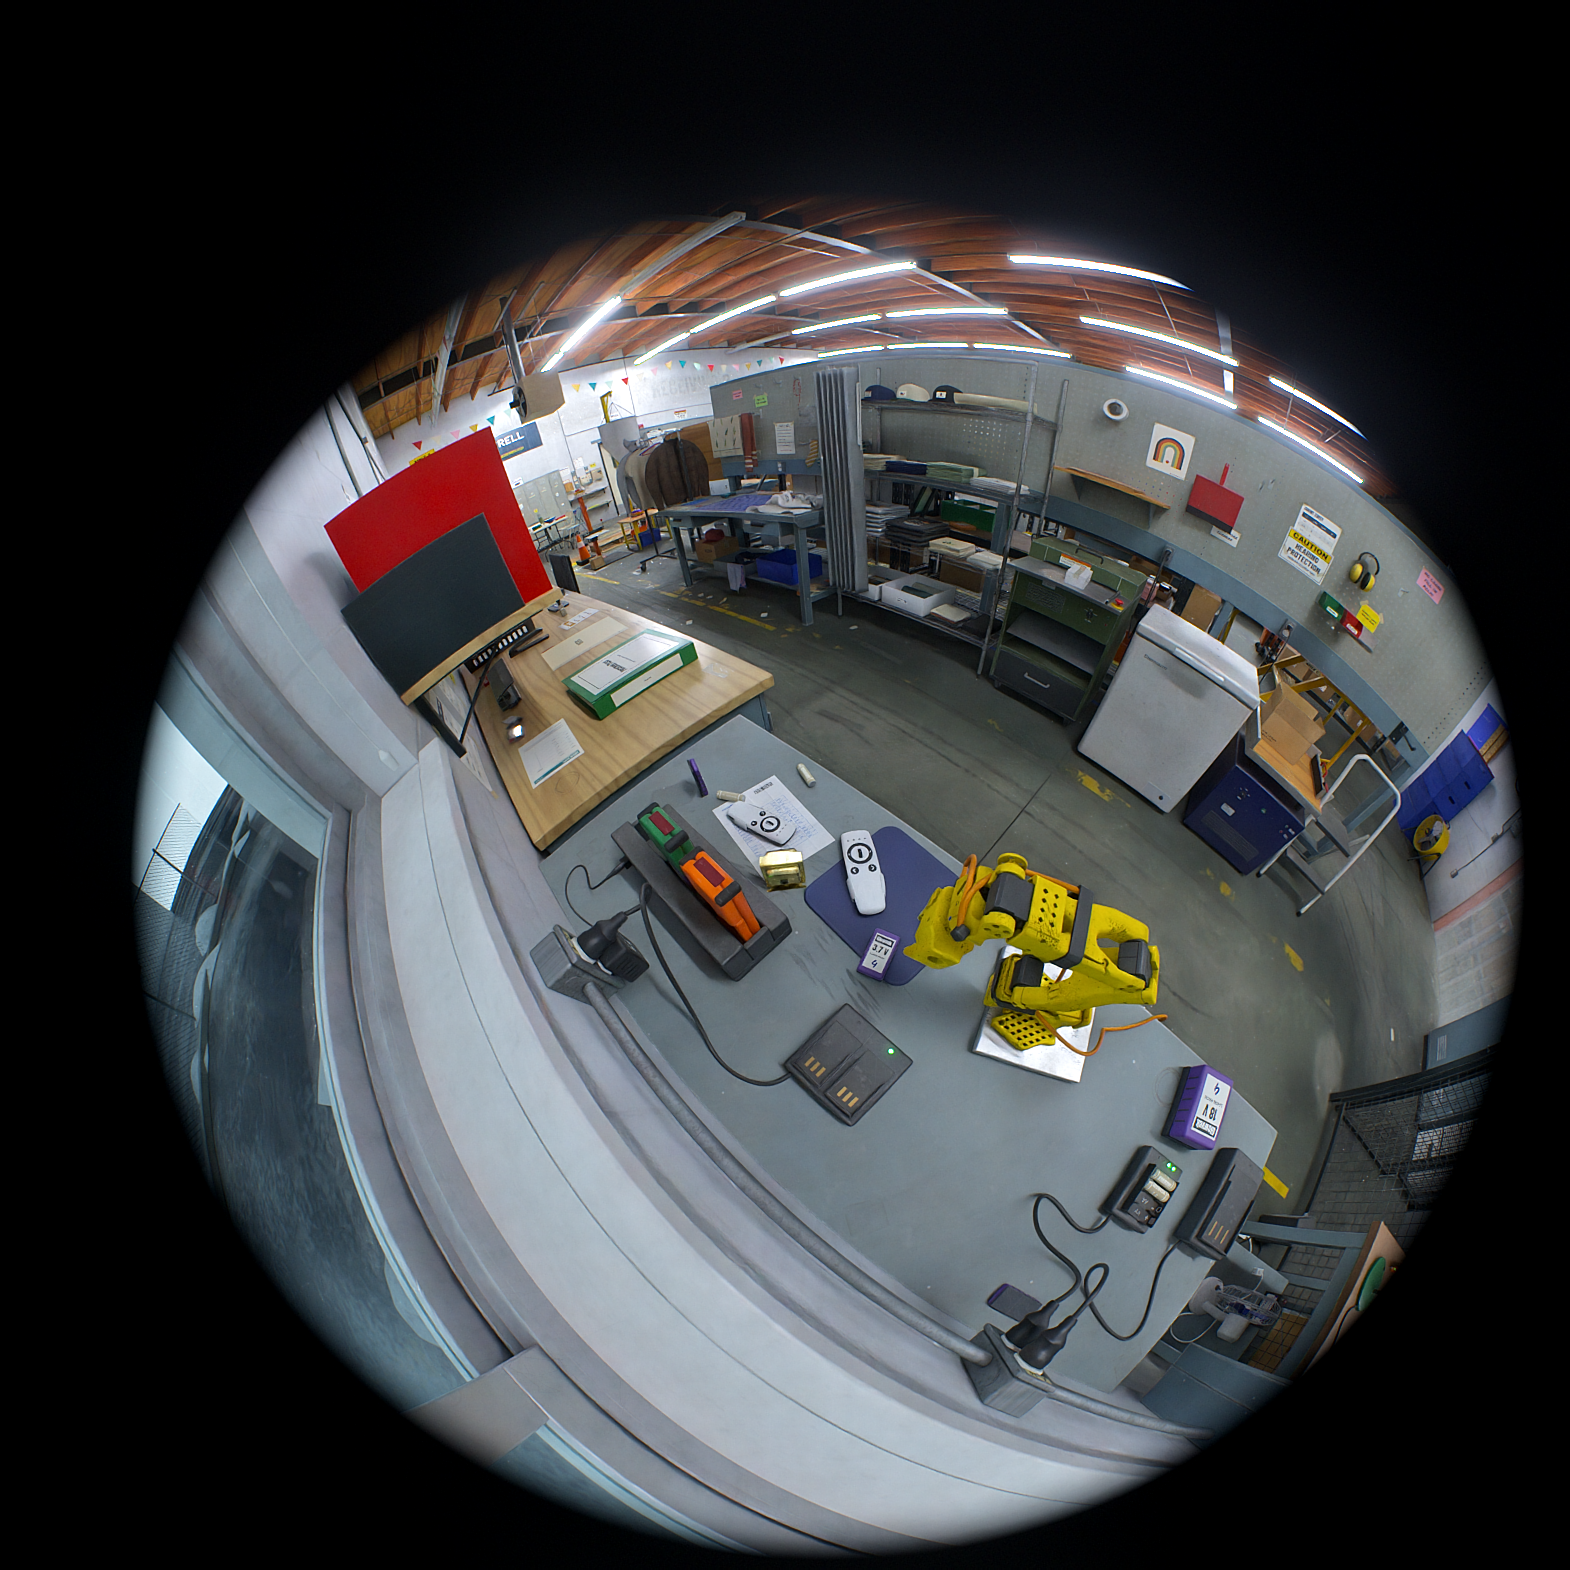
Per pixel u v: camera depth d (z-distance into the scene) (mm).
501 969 210
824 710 2138
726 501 2402
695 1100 444
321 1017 137
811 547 3225
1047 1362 150
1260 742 1173
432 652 360
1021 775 1863
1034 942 269
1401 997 931
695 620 2856
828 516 1951
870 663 2368
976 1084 448
